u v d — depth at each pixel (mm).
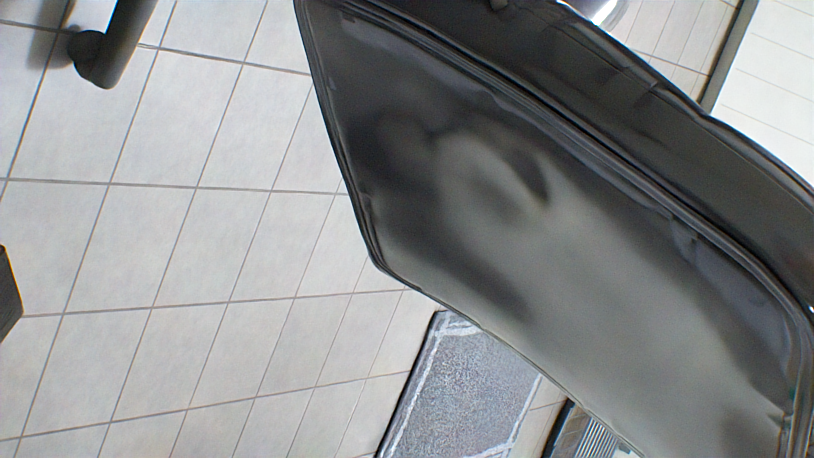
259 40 2113
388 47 1206
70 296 1998
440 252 1457
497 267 1392
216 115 2105
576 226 1183
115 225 2016
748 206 992
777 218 983
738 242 994
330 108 1374
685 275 1071
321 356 2712
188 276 2224
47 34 1738
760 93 3798
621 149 1043
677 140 1030
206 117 2086
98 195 1956
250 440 2621
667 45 3540
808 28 3737
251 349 2483
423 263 1498
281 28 2147
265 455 2696
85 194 1931
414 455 3287
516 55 1100
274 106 2221
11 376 1962
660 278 1111
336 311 2685
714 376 1148
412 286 1570
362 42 1227
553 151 1117
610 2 1696
